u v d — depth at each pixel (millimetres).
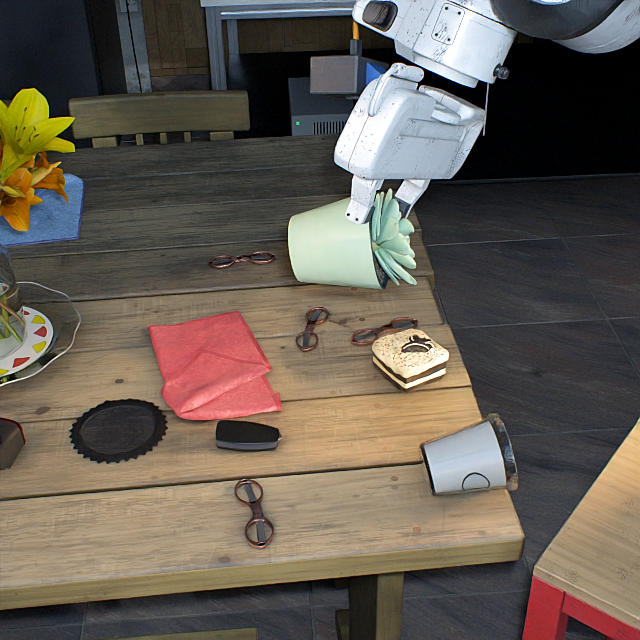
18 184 1187
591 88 3450
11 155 1098
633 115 3248
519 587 1921
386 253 851
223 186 1704
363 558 1020
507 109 3308
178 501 1081
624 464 1104
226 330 1343
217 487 1098
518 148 3053
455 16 750
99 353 1311
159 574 1001
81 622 1871
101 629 1857
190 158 1801
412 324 1357
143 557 1015
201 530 1045
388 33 788
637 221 3119
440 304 2752
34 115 1114
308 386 1245
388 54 3773
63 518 1063
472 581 1936
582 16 637
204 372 1262
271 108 3352
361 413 1199
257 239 1551
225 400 1216
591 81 3505
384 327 1339
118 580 999
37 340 1329
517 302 2750
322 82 824
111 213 1631
